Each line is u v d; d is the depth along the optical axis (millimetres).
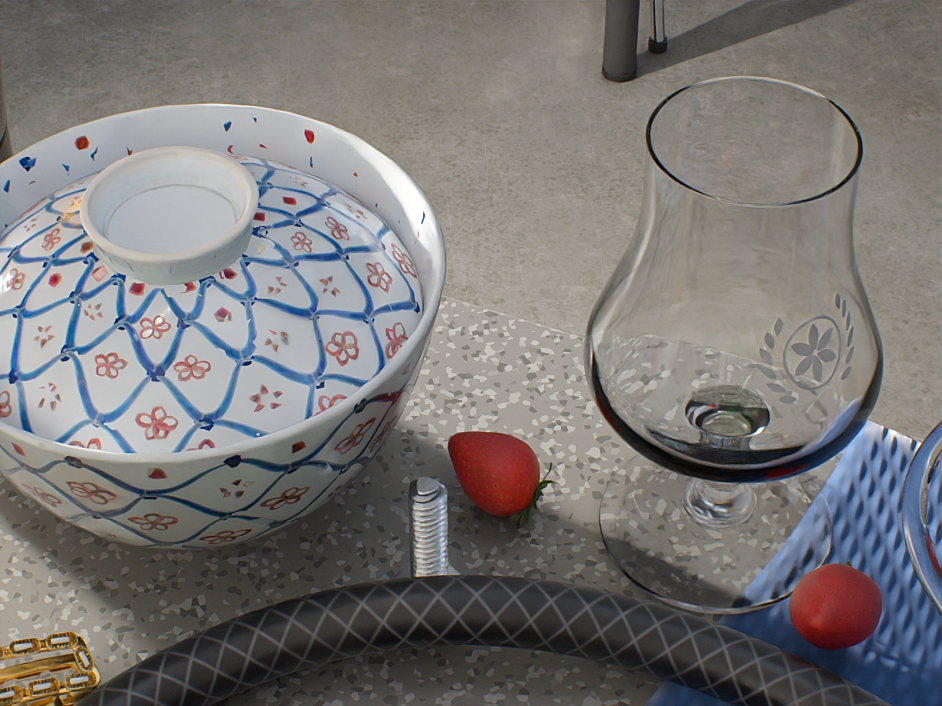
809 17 2342
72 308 467
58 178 535
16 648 469
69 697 481
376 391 459
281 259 478
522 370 573
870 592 479
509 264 1999
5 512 532
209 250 463
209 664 469
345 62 2273
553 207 2068
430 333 481
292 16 2348
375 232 507
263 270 474
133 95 2228
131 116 538
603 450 548
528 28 2324
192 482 447
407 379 475
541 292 1966
